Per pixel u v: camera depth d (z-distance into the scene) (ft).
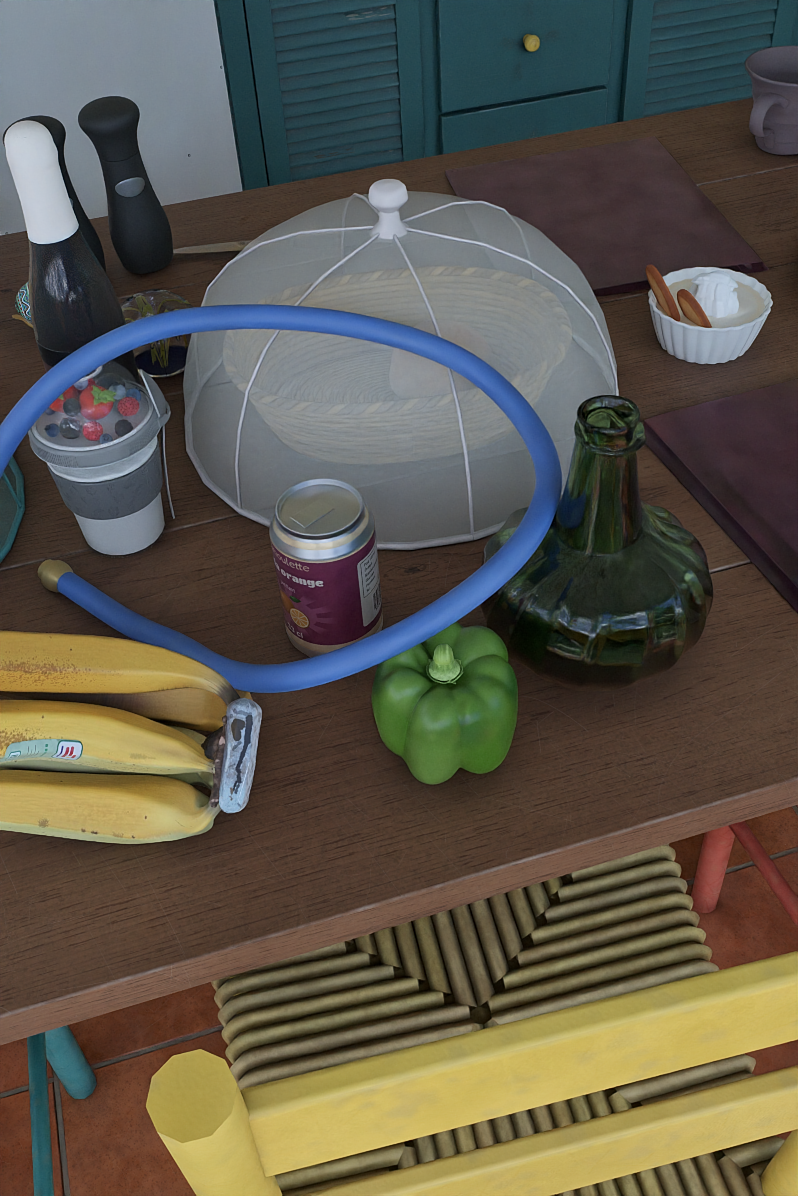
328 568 2.366
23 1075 4.508
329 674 2.211
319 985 3.107
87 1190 4.199
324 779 2.376
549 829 2.266
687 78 8.118
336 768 2.395
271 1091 1.552
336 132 7.628
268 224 4.061
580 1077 1.683
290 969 3.135
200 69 5.890
